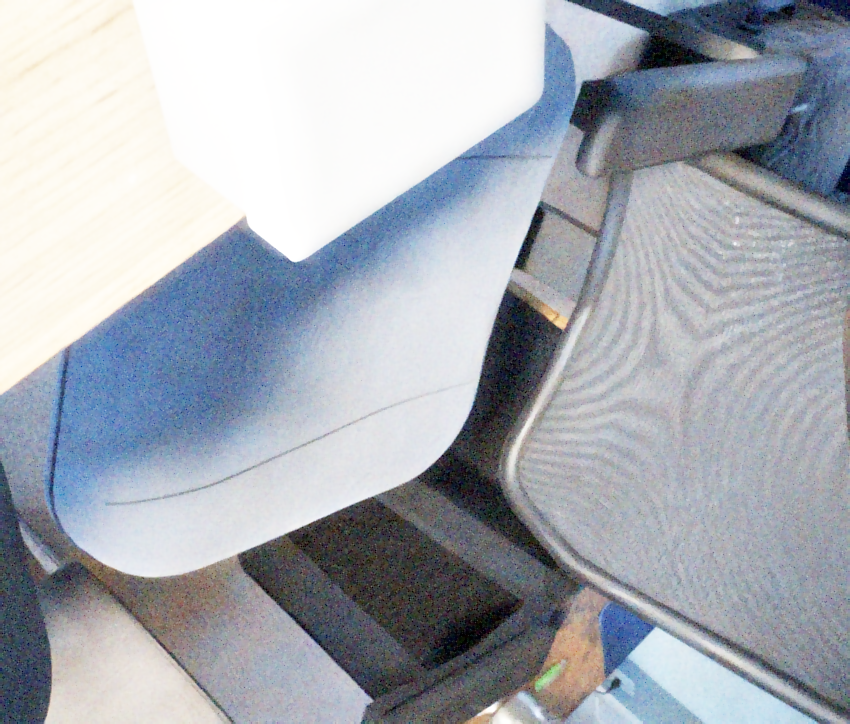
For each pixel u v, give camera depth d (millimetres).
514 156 1106
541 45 438
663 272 1108
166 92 414
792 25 2123
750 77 840
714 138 850
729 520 1136
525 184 1143
